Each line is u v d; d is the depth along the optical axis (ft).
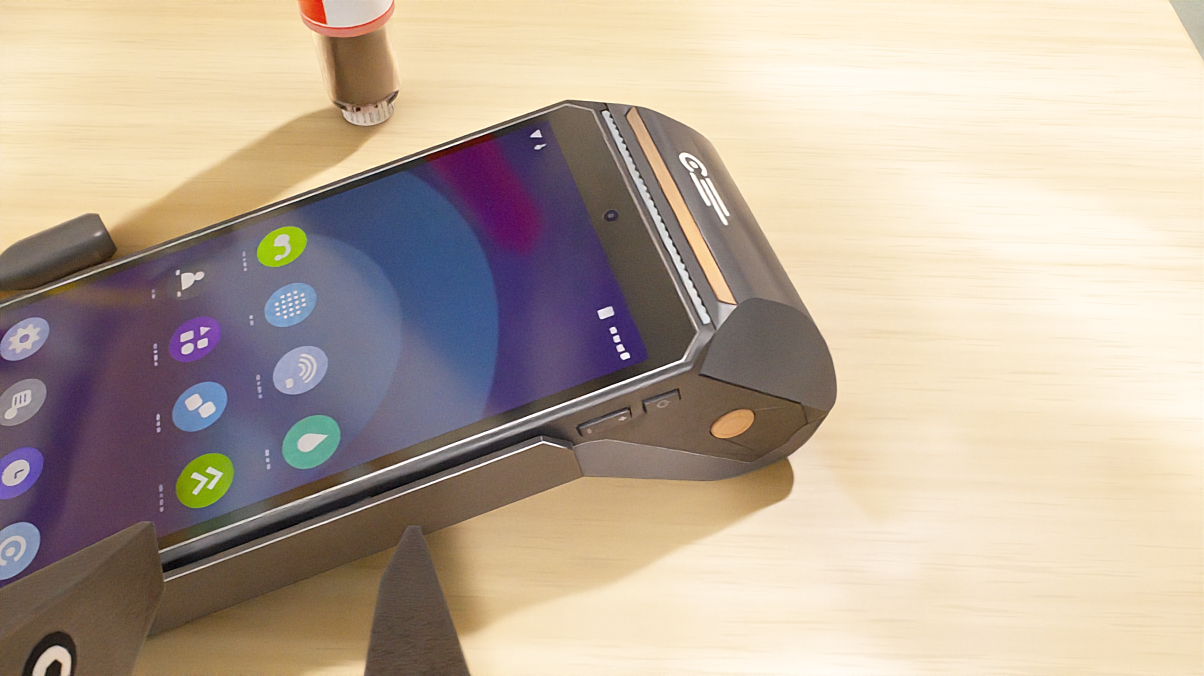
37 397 0.586
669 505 0.634
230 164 0.830
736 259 0.566
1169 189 0.824
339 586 0.597
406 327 0.569
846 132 0.864
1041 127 0.872
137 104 0.879
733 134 0.861
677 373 0.521
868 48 0.941
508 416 0.522
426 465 0.515
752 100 0.890
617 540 0.618
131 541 0.382
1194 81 0.916
